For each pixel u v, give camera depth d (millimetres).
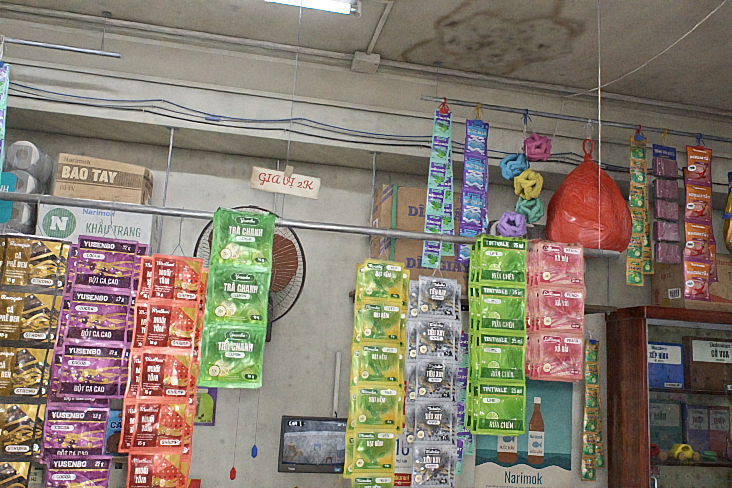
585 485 2630
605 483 2648
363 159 2528
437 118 2268
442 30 2078
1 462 1032
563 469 2621
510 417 1196
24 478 1040
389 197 2417
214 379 1106
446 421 1196
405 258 2387
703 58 2163
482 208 2245
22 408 1052
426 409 1186
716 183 2694
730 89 2381
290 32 2147
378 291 1206
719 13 1892
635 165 2401
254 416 2411
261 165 2573
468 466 2544
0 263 1079
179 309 1125
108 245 1118
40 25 2138
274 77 2327
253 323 1137
